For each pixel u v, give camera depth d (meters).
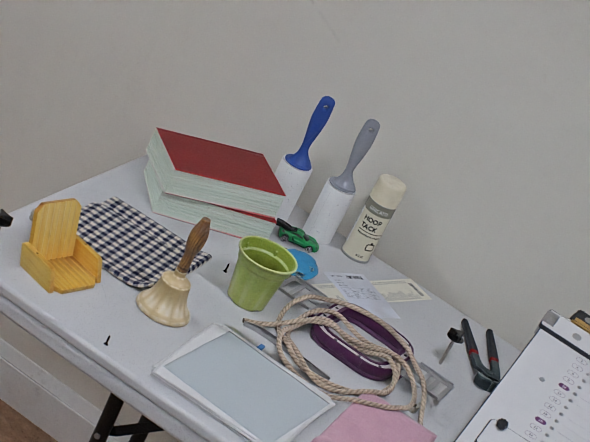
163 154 2.420
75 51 2.831
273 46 2.663
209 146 2.494
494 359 2.463
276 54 2.664
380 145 2.627
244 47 2.686
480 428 2.041
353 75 2.615
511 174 2.542
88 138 2.867
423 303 2.557
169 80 2.764
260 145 2.721
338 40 2.610
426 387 2.253
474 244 2.600
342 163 2.665
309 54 2.639
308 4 2.616
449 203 2.601
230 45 2.697
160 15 2.739
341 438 2.042
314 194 2.702
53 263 2.140
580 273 2.534
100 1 2.783
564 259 2.540
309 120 2.670
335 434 2.042
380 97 2.604
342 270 2.531
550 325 2.221
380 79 2.596
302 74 2.654
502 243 2.579
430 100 2.568
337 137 2.656
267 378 2.121
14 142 2.939
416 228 2.637
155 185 2.439
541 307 2.578
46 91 2.880
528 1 2.455
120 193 2.424
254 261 2.315
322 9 2.608
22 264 2.107
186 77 2.749
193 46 2.727
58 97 2.872
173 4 2.723
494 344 2.511
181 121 2.775
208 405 2.001
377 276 2.569
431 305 2.563
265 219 2.461
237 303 2.278
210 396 2.021
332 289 2.456
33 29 2.858
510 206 2.556
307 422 2.070
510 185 2.547
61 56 2.847
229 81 2.715
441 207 2.609
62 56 2.846
